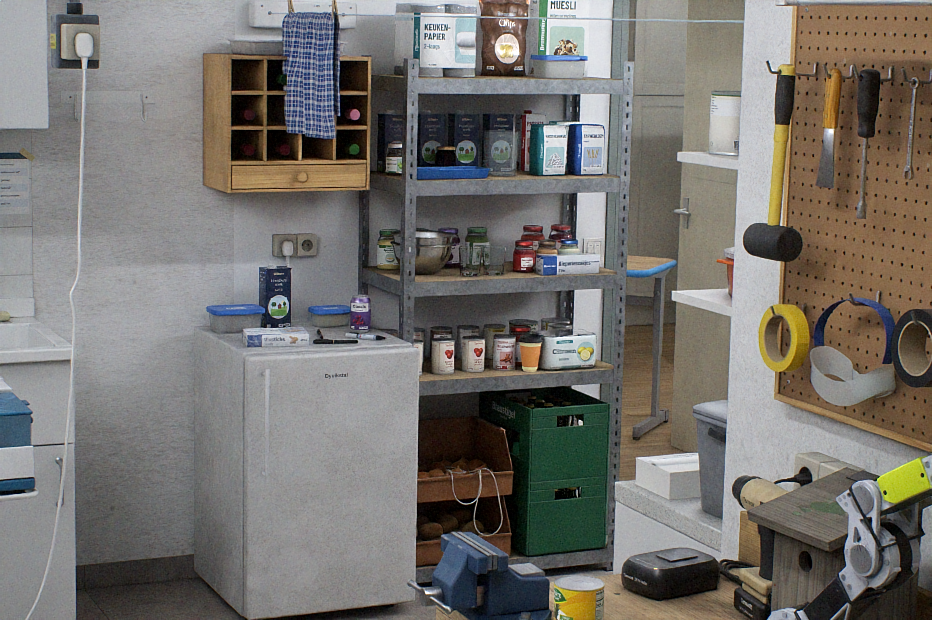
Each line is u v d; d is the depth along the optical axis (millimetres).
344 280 6264
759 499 2976
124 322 5974
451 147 6134
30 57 5433
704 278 7947
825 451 3135
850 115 2994
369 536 5760
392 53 6215
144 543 6111
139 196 5934
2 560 5336
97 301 5928
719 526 3526
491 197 6443
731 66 7676
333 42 5481
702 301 3538
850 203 3004
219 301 6095
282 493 5620
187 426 6112
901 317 2767
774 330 3157
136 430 6043
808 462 3105
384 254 6189
